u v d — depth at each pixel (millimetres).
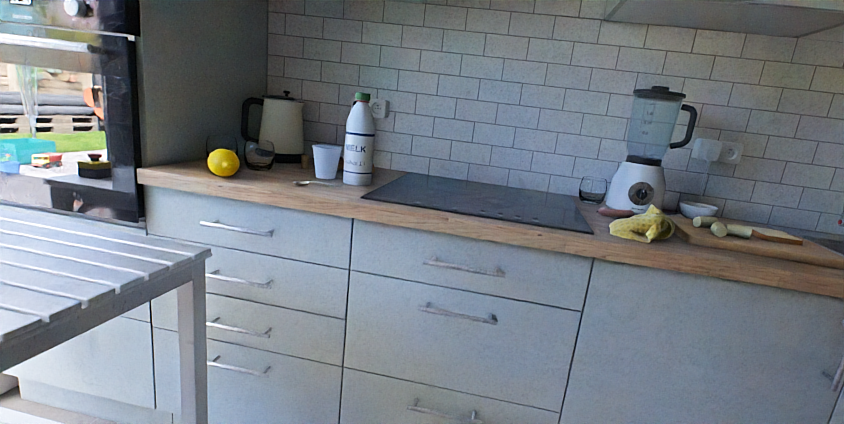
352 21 1574
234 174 1231
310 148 1710
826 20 1146
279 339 1227
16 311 656
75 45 1035
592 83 1484
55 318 657
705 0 1110
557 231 1034
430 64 1561
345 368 1211
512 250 1054
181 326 984
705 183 1493
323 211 1092
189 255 933
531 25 1476
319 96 1657
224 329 1199
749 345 1008
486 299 1094
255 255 1180
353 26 1578
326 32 1599
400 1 1532
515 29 1487
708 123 1450
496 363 1129
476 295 1096
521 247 1049
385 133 1646
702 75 1421
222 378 1293
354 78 1619
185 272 925
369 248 1118
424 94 1588
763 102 1409
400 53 1571
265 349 1243
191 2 1255
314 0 1581
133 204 1178
